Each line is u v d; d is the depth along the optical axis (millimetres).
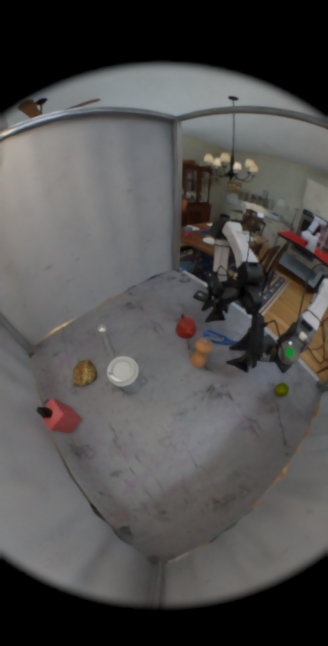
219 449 409
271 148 1111
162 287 881
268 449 379
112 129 205
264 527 133
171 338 673
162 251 845
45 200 311
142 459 401
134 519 261
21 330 565
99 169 338
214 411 489
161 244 805
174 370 587
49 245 445
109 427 463
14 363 451
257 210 3387
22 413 352
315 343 1611
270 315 1927
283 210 2710
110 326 721
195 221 2433
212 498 304
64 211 395
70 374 578
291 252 2992
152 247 796
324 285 287
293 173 1581
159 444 431
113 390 543
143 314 759
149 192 537
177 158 412
